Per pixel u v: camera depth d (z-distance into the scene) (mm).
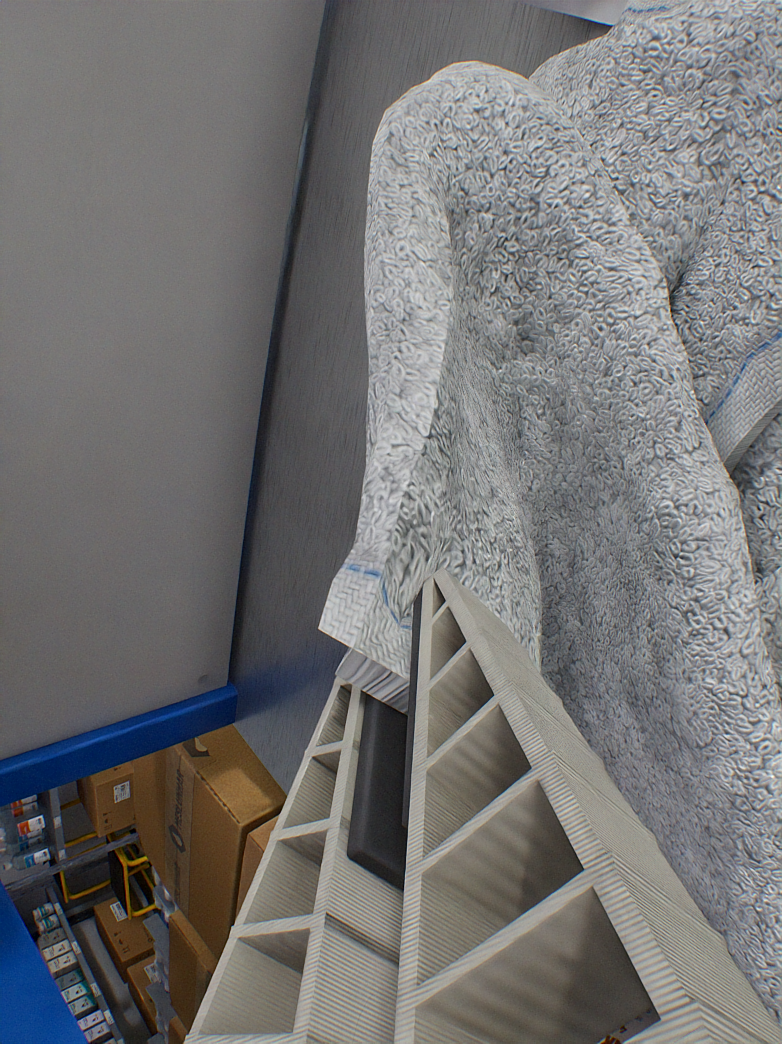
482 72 115
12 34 250
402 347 91
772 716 107
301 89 342
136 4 273
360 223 340
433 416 84
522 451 144
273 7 310
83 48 269
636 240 114
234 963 55
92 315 335
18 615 389
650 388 114
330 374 379
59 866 2562
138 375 368
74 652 428
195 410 402
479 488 100
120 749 482
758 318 110
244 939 56
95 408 361
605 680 151
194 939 749
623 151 115
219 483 439
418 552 78
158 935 1271
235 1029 52
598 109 117
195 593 471
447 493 85
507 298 126
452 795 55
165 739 508
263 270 384
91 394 355
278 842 64
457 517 89
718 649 109
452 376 91
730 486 114
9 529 360
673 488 113
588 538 146
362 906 53
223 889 624
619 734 151
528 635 99
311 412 398
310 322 385
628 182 116
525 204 116
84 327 335
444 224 104
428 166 108
